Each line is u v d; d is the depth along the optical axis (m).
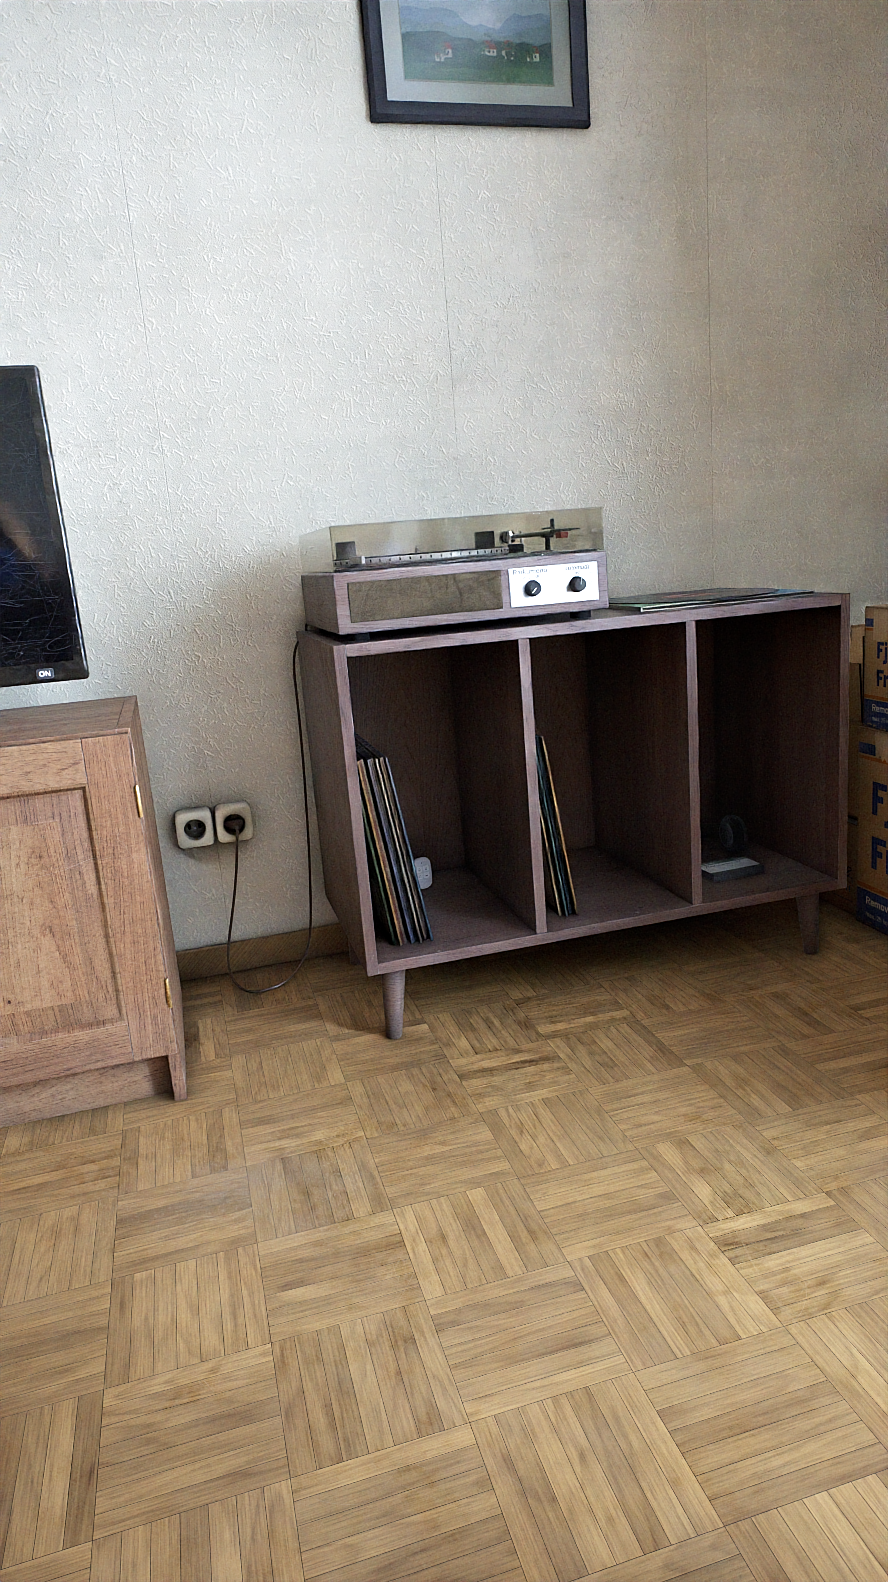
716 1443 0.861
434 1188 1.234
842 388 2.065
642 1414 0.895
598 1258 1.092
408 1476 0.853
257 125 1.679
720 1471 0.835
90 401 1.693
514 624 1.567
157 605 1.786
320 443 1.807
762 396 2.020
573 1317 1.012
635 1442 0.868
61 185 1.620
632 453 1.970
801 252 1.982
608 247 1.877
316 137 1.706
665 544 2.027
